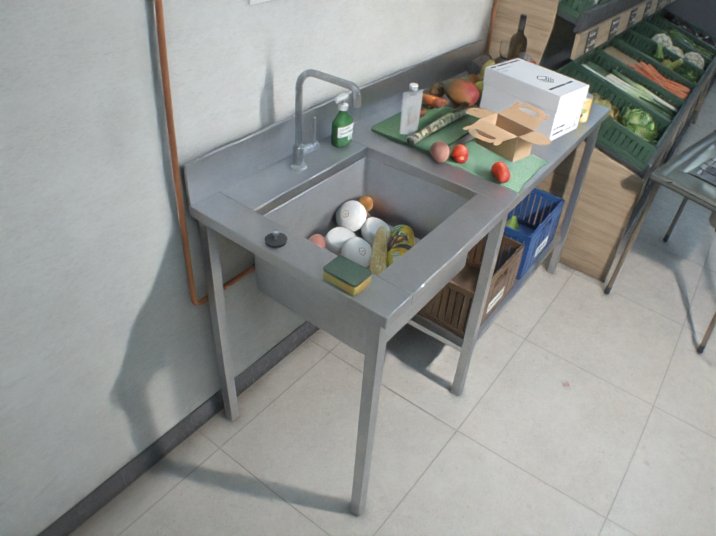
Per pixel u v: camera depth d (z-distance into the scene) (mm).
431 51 2234
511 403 2173
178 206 1453
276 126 1640
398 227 1799
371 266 1684
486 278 1835
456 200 1716
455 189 1700
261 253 1386
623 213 2582
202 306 1738
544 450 2008
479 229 1505
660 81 3170
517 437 2048
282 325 2171
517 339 2454
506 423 2096
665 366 2377
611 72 3026
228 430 1980
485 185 1693
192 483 1801
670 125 2604
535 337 2471
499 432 2062
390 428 2046
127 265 1421
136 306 1504
